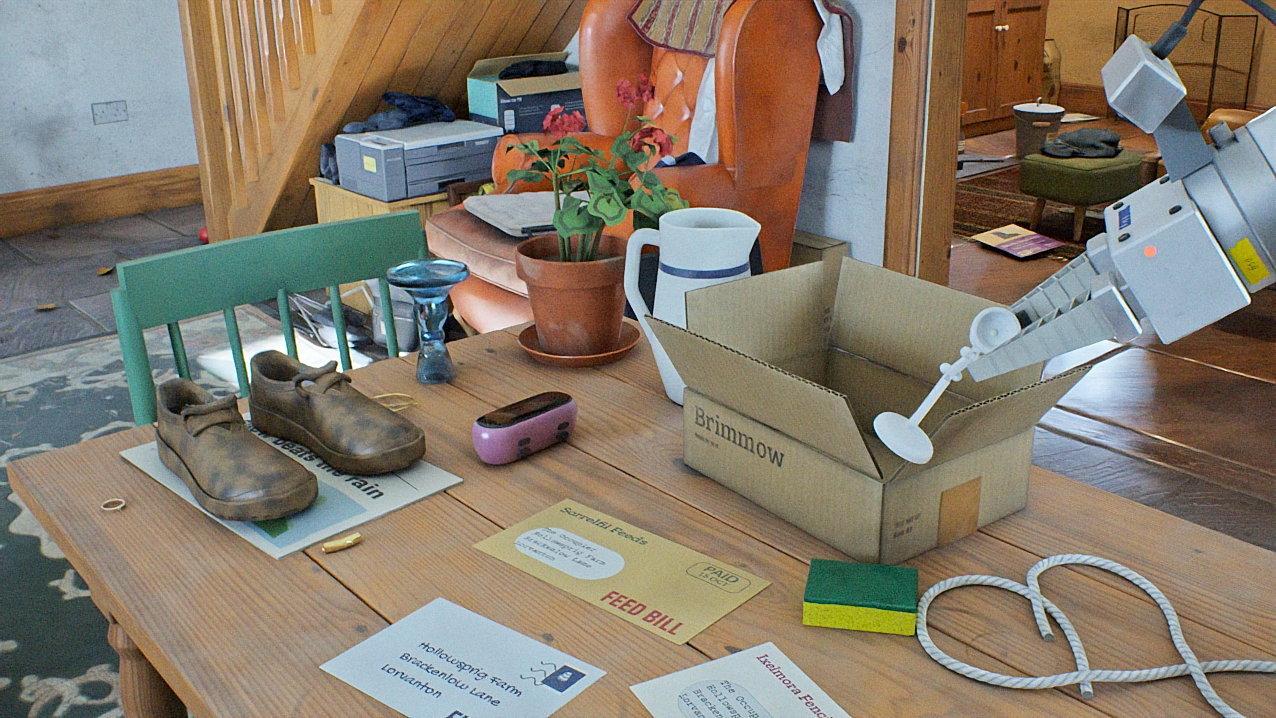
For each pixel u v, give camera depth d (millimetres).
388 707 787
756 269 2986
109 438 1200
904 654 834
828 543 977
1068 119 7212
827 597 861
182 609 901
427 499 1066
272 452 1042
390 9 3459
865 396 1161
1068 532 990
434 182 3733
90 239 4977
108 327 3897
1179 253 564
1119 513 1019
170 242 4902
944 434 876
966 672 804
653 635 862
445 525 1021
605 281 1326
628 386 1309
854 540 949
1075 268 646
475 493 1076
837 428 903
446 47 3785
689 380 1076
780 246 3257
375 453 1079
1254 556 946
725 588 917
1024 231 4645
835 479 952
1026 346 613
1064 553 958
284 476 1006
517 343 1444
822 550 971
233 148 4267
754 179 3114
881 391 1142
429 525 1021
